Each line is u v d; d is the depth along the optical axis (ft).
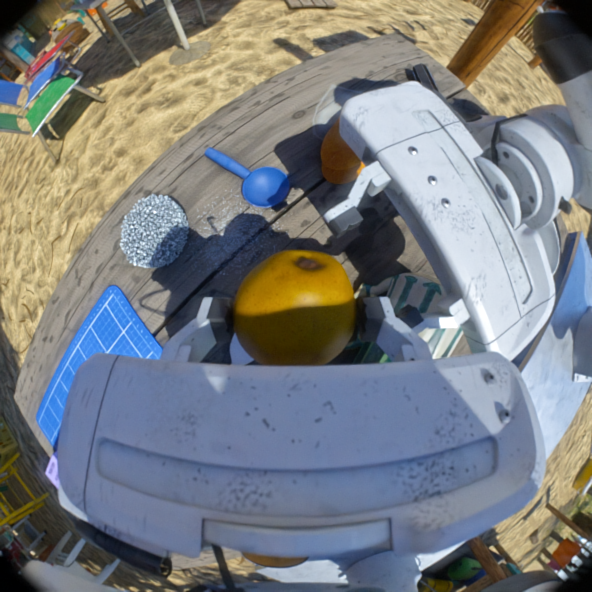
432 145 0.408
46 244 2.945
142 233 0.944
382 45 1.005
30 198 2.920
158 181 1.004
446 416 0.241
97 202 2.949
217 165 1.006
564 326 1.018
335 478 0.210
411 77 1.009
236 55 2.945
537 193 0.353
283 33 2.951
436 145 0.406
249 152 1.006
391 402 0.262
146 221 0.905
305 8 2.950
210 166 1.005
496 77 2.987
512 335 0.415
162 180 1.004
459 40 2.973
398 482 0.200
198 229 1.007
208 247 1.008
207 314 0.402
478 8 2.958
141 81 2.933
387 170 0.440
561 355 1.020
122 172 2.951
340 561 1.017
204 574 3.022
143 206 0.910
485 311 0.422
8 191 2.903
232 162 0.949
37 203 2.925
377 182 0.453
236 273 1.012
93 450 0.196
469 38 0.868
